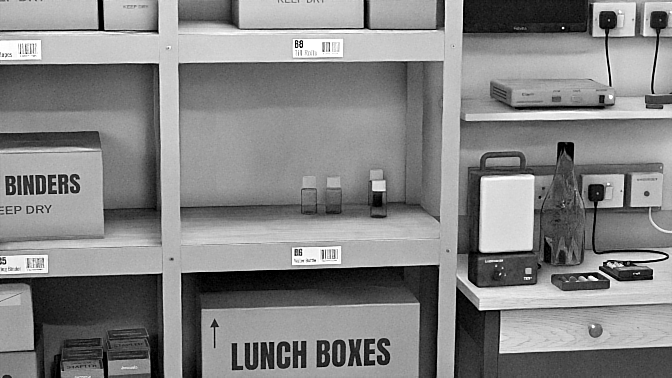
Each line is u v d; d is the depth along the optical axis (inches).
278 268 121.55
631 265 135.08
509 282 128.43
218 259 120.56
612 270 132.55
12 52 114.51
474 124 139.18
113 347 128.41
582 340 127.46
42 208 120.57
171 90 117.22
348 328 125.17
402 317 125.67
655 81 141.34
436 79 137.72
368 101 137.05
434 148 138.99
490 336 125.97
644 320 128.07
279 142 136.41
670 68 141.34
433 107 138.20
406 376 126.77
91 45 115.48
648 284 129.72
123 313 137.13
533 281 129.00
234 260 120.80
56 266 118.45
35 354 123.54
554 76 139.57
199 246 120.08
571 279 129.03
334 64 135.83
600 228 143.36
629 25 138.36
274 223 128.73
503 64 138.51
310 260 121.80
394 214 133.12
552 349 127.16
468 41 137.51
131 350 127.55
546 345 127.00
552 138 140.74
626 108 132.19
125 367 124.89
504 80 136.37
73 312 136.33
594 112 129.75
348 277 134.56
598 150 141.75
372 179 136.47
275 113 135.81
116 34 115.79
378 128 137.71
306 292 129.00
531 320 126.31
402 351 126.27
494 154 127.81
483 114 128.10
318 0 121.69
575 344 127.43
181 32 117.81
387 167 138.60
